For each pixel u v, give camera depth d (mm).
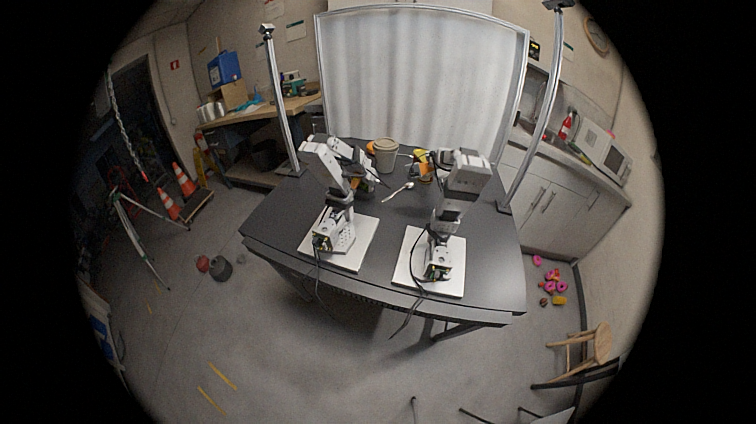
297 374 704
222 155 1907
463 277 358
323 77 673
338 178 323
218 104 1109
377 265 412
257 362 718
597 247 643
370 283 382
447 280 355
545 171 649
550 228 841
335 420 515
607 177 443
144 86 1384
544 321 727
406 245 427
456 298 339
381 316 964
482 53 405
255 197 1749
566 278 889
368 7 387
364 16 436
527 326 751
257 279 1121
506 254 400
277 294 1054
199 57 1094
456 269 373
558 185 648
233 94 1276
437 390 616
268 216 529
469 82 513
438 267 308
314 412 542
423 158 577
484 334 801
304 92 1098
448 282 354
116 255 977
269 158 1586
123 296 625
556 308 755
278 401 560
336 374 723
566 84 475
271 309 977
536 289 916
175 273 1057
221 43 1012
